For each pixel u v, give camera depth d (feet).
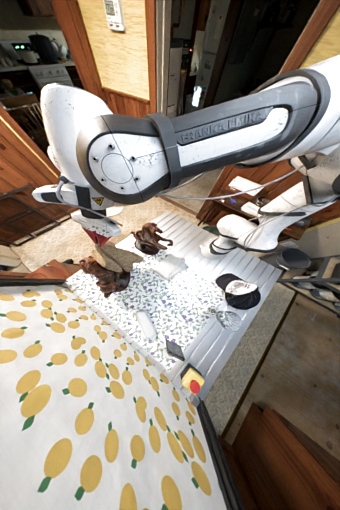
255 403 3.304
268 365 3.678
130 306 2.133
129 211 6.222
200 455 1.085
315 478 2.010
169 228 2.979
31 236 5.184
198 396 1.668
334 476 1.963
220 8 5.919
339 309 4.115
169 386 1.612
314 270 4.665
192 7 3.835
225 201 3.391
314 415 3.248
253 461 2.565
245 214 3.203
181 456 0.987
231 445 2.964
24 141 3.430
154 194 0.513
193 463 0.996
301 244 4.101
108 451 0.763
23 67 7.401
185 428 1.225
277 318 4.268
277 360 3.741
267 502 2.135
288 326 4.170
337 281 3.134
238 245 1.678
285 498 2.055
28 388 0.788
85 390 0.976
